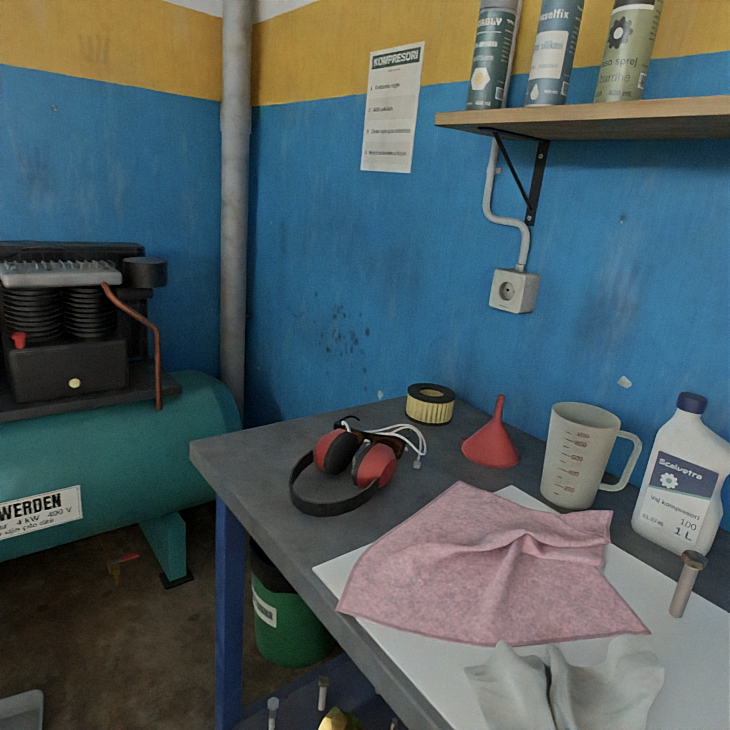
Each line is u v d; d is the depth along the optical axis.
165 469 1.653
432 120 1.273
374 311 1.540
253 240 2.094
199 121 1.909
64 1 1.578
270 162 1.912
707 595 0.715
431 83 1.261
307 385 1.897
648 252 0.917
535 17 1.030
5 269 1.417
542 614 0.648
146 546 1.994
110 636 1.603
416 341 1.413
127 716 1.376
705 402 0.755
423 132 1.301
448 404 1.149
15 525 1.429
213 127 1.945
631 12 0.718
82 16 1.615
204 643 1.610
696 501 0.761
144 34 1.726
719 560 0.791
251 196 2.061
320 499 0.847
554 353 1.087
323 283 1.735
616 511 0.894
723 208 0.821
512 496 0.902
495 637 0.606
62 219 1.747
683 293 0.880
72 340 1.530
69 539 1.591
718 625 0.660
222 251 2.018
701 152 0.835
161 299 2.023
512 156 1.109
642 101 0.690
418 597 0.655
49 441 1.485
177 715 1.391
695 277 0.863
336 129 1.578
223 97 1.851
